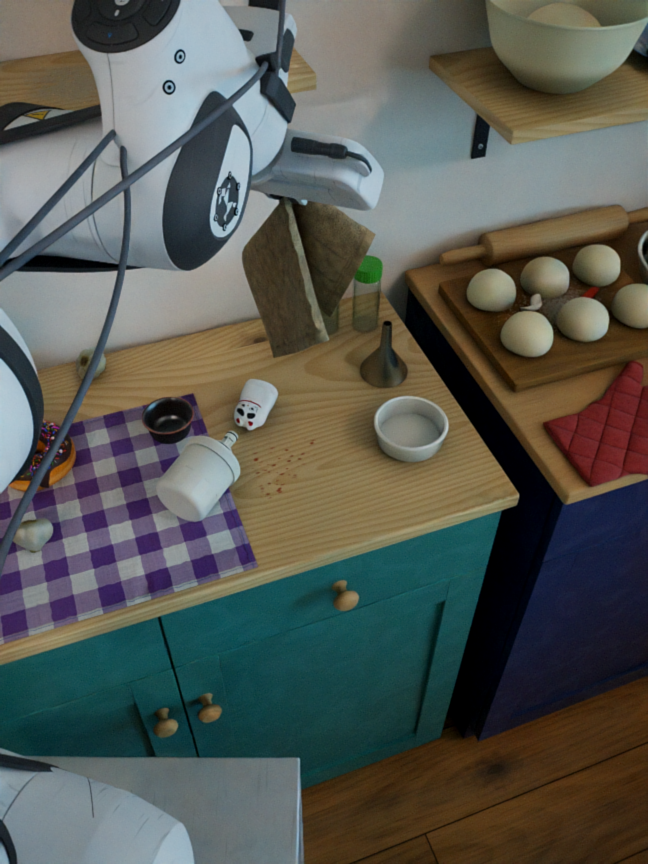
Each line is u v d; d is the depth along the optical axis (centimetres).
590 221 137.1
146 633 101.1
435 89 115.1
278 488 107.2
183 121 48.8
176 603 96.2
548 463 107.6
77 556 99.9
